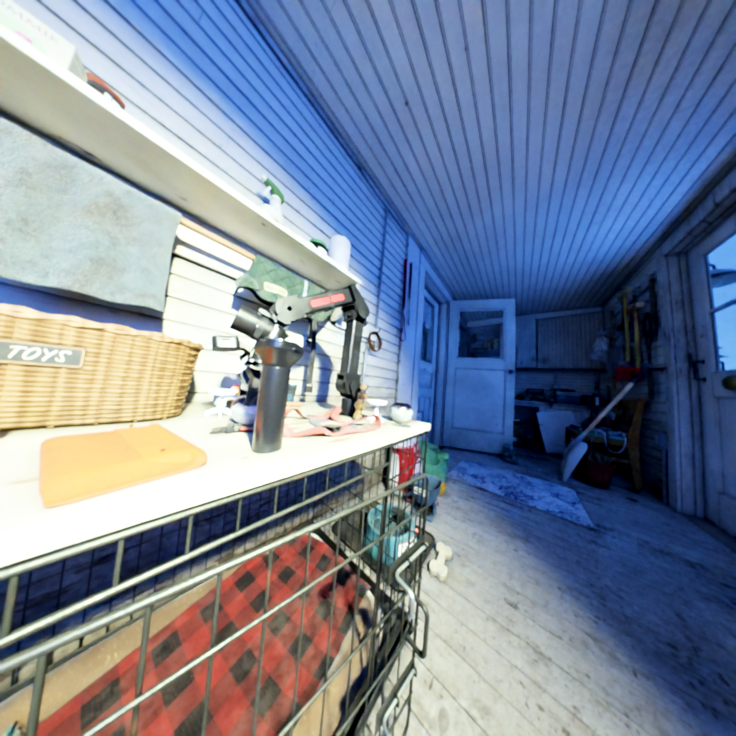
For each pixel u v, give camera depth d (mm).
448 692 395
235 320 365
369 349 1251
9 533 92
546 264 1774
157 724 296
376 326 1277
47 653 85
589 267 1723
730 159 848
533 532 929
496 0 568
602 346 1955
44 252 311
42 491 113
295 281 698
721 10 523
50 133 342
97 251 351
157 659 367
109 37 410
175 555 530
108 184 356
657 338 1373
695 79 651
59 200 319
